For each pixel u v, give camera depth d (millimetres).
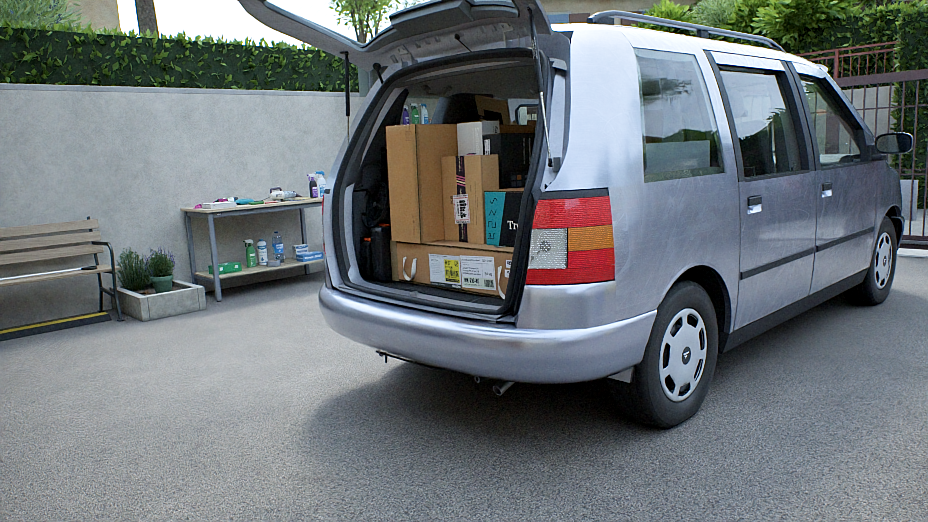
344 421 3223
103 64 6273
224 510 2454
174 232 6387
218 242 6688
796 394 3280
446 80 3659
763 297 3406
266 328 5078
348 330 3171
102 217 5950
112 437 3168
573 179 2433
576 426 3034
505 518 2309
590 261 2445
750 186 3196
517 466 2681
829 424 2925
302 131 7226
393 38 3198
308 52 7732
